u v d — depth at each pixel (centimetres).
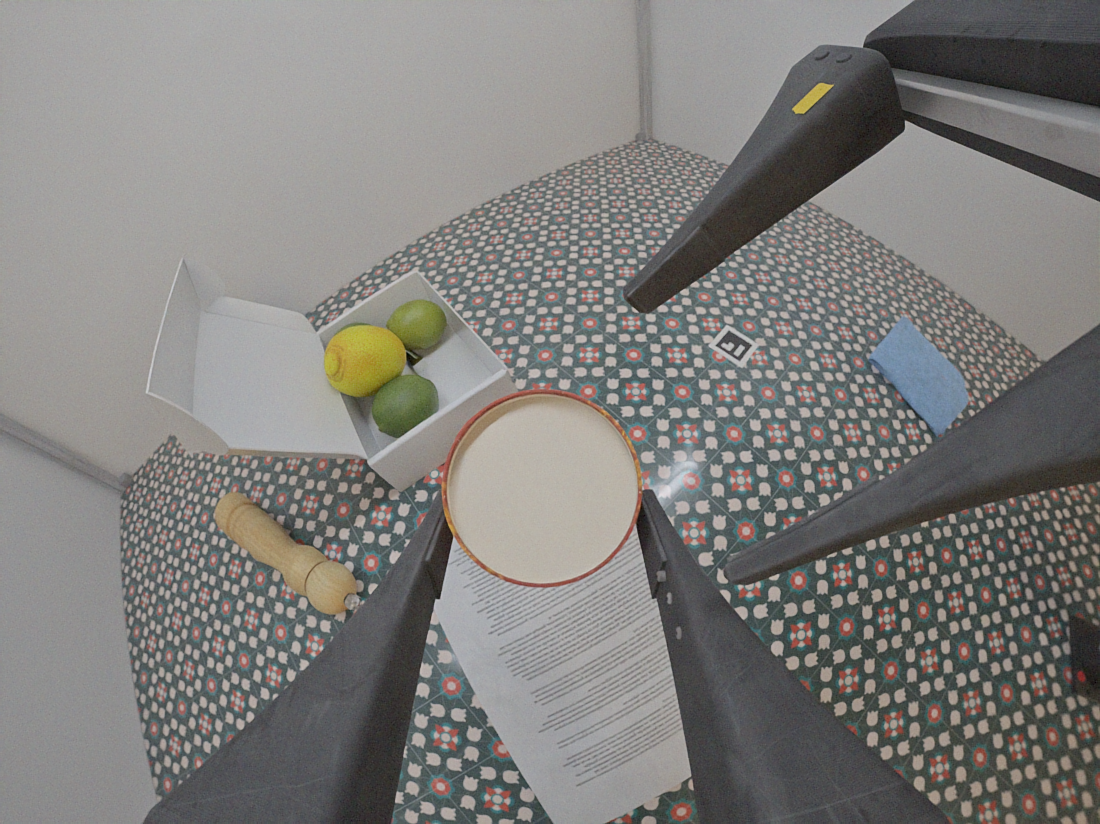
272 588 31.9
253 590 31.9
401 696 5.6
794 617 24.9
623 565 30.0
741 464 32.9
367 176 47.6
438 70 41.9
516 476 9.2
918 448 29.6
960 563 22.4
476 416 9.2
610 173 65.4
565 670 26.0
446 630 28.8
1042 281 26.7
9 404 24.0
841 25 29.3
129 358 35.9
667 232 52.6
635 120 70.8
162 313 37.0
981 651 17.7
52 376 27.5
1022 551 20.6
